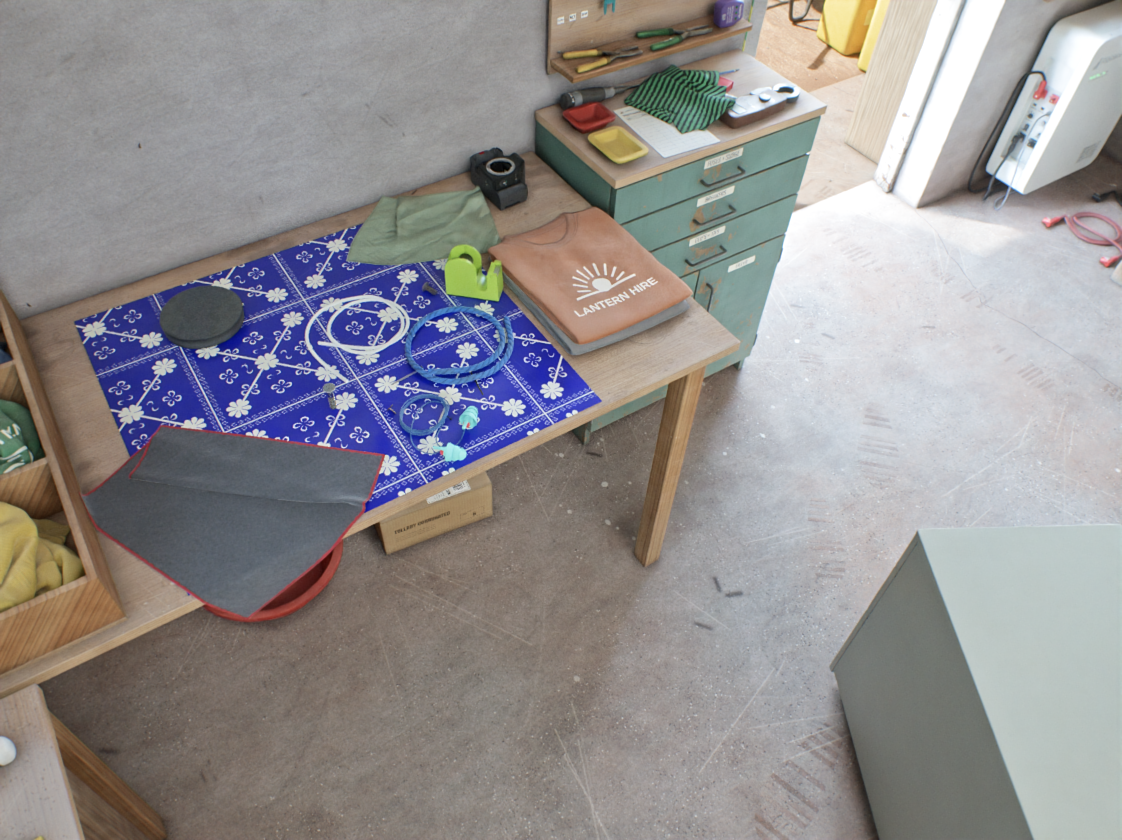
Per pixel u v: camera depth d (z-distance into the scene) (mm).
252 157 1660
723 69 2100
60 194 1509
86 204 1546
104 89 1434
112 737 1913
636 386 1550
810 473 2448
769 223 2209
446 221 1840
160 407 1484
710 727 1968
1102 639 1452
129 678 2001
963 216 3260
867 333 2828
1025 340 2829
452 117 1850
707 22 1997
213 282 1695
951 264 3072
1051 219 3225
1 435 1290
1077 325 2884
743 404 2609
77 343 1579
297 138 1685
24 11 1298
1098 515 2381
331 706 1974
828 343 2792
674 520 2332
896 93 3257
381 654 2059
